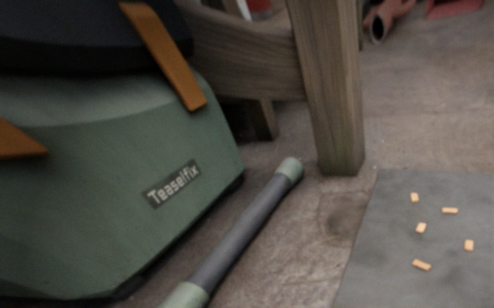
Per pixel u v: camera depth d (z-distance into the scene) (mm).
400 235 424
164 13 391
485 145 609
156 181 369
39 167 300
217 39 461
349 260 395
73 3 331
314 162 596
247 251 423
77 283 326
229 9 543
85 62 334
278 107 831
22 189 294
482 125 678
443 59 1050
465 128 671
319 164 549
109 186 331
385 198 489
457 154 588
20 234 294
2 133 282
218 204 510
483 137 635
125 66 360
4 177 290
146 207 361
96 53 337
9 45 302
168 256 425
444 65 1011
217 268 362
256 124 654
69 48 323
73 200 312
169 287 383
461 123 692
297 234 444
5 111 298
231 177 494
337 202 496
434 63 1036
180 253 428
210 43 467
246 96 500
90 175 320
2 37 299
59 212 306
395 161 581
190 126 408
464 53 1064
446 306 336
